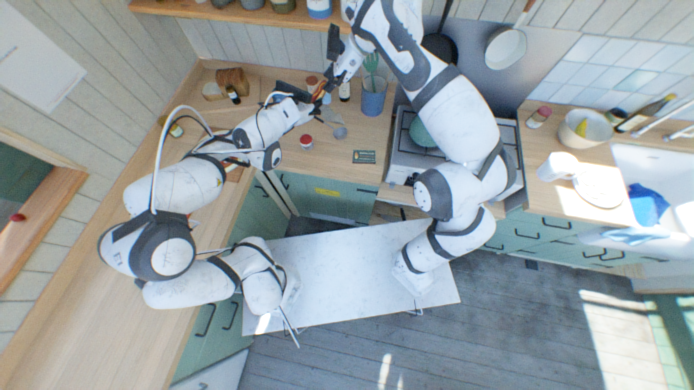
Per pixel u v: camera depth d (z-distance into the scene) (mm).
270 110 640
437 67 406
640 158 1142
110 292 854
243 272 622
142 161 1063
